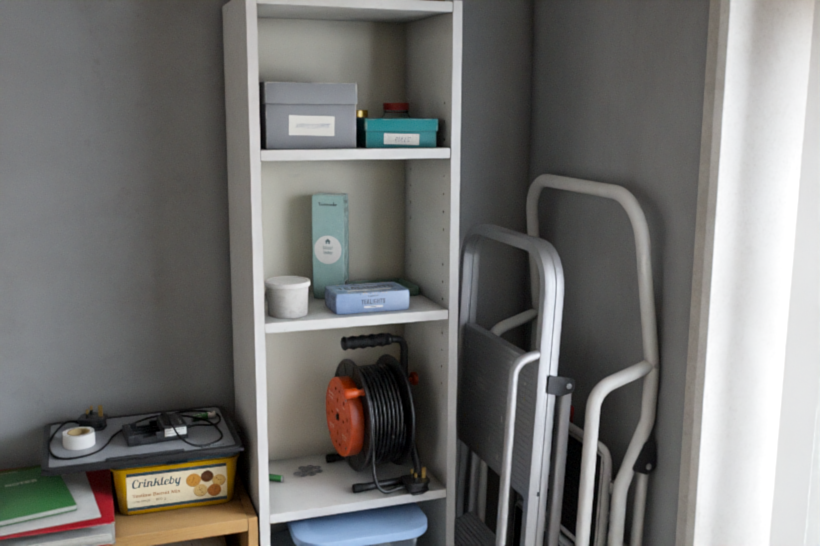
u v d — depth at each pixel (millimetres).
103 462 1624
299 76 1864
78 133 1770
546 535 1736
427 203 1858
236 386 1915
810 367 1487
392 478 1856
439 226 1801
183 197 1859
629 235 1736
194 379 1933
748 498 1610
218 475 1752
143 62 1787
